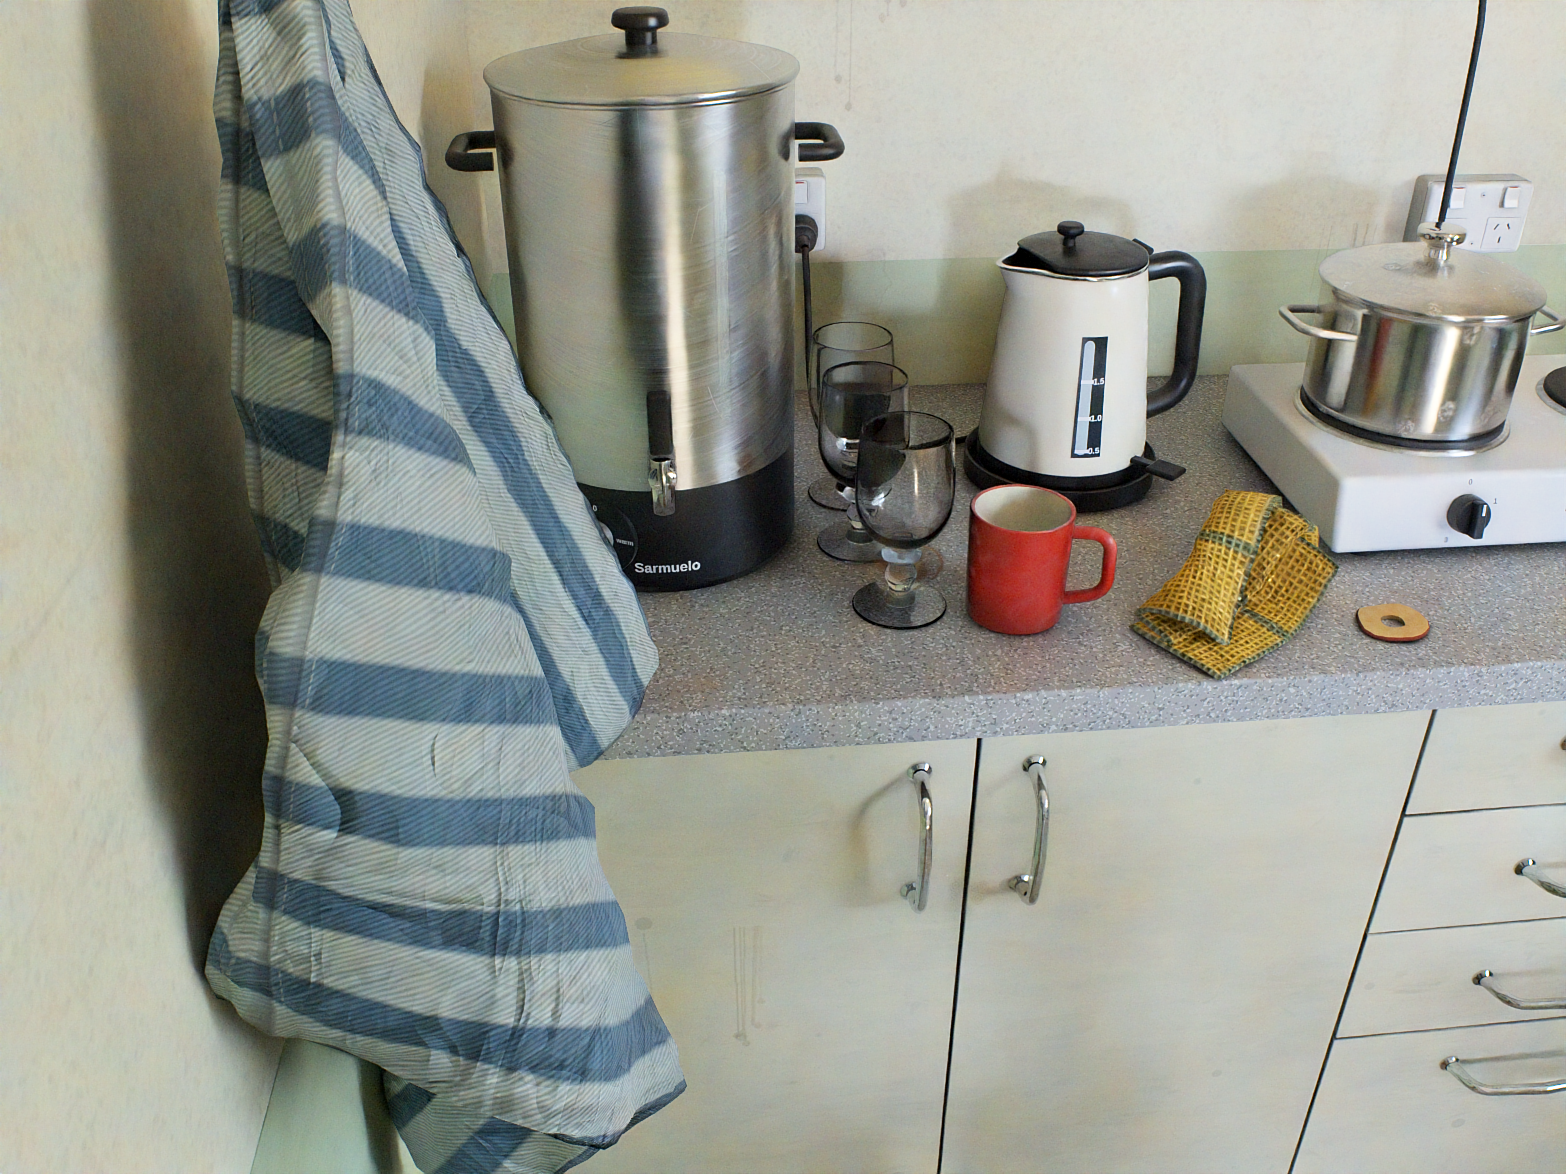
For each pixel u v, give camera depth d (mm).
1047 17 1316
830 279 1434
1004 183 1398
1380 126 1401
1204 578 1073
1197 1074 1322
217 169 532
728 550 1126
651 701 1003
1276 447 1263
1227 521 1109
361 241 394
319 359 428
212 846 490
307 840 423
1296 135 1398
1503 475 1153
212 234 523
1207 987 1257
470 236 1243
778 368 1090
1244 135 1394
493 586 441
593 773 1061
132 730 424
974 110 1357
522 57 1007
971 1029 1256
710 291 1006
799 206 1355
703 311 1012
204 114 519
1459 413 1163
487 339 617
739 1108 1285
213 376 517
